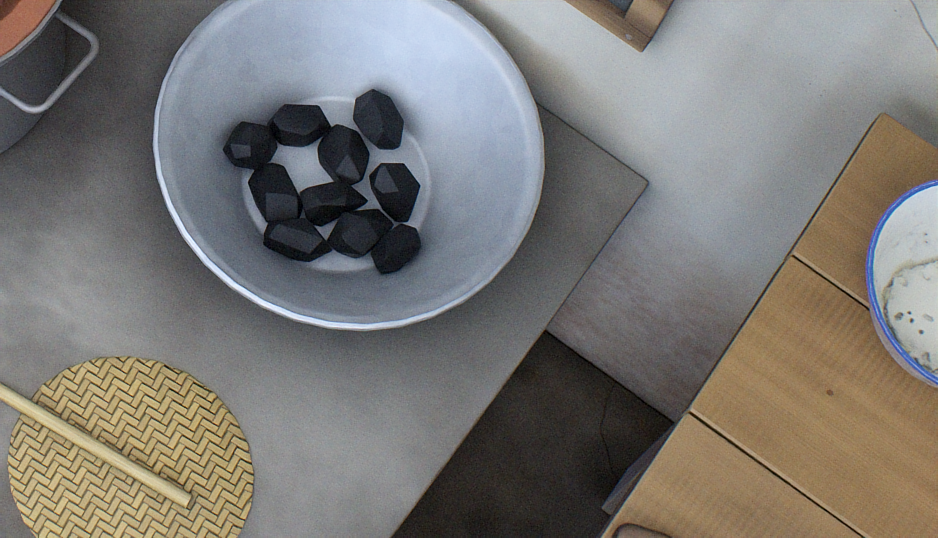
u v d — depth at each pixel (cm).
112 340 178.4
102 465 172.5
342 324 168.8
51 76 187.7
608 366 224.4
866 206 146.4
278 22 186.1
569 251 184.4
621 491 211.0
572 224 185.7
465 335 180.0
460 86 185.0
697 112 174.2
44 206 184.4
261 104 188.1
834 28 152.5
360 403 176.6
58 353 177.6
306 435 174.9
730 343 141.7
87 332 178.7
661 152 183.2
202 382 176.9
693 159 180.3
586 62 180.7
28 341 178.0
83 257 182.1
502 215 176.8
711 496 135.3
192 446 173.6
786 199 174.6
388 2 186.0
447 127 186.1
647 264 200.7
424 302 171.4
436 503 218.1
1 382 176.1
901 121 155.1
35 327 178.7
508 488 219.2
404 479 173.4
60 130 188.1
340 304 173.1
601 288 211.4
